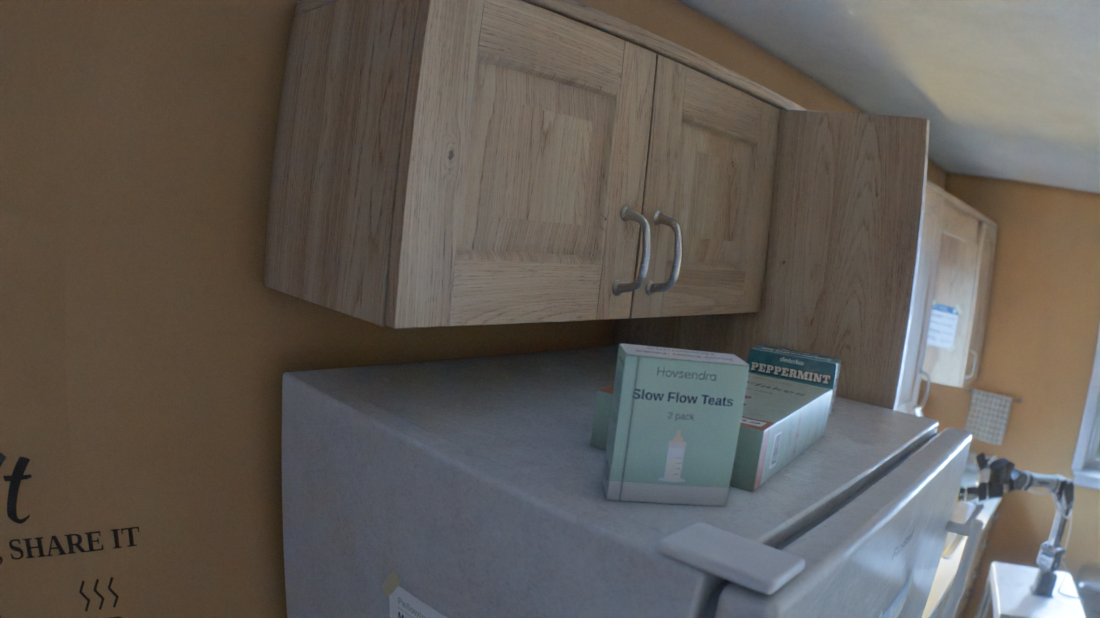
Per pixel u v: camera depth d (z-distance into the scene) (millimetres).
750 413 742
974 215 2705
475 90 758
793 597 486
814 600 521
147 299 819
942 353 3063
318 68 837
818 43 1635
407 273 725
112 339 789
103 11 701
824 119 1180
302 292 856
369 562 809
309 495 904
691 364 623
